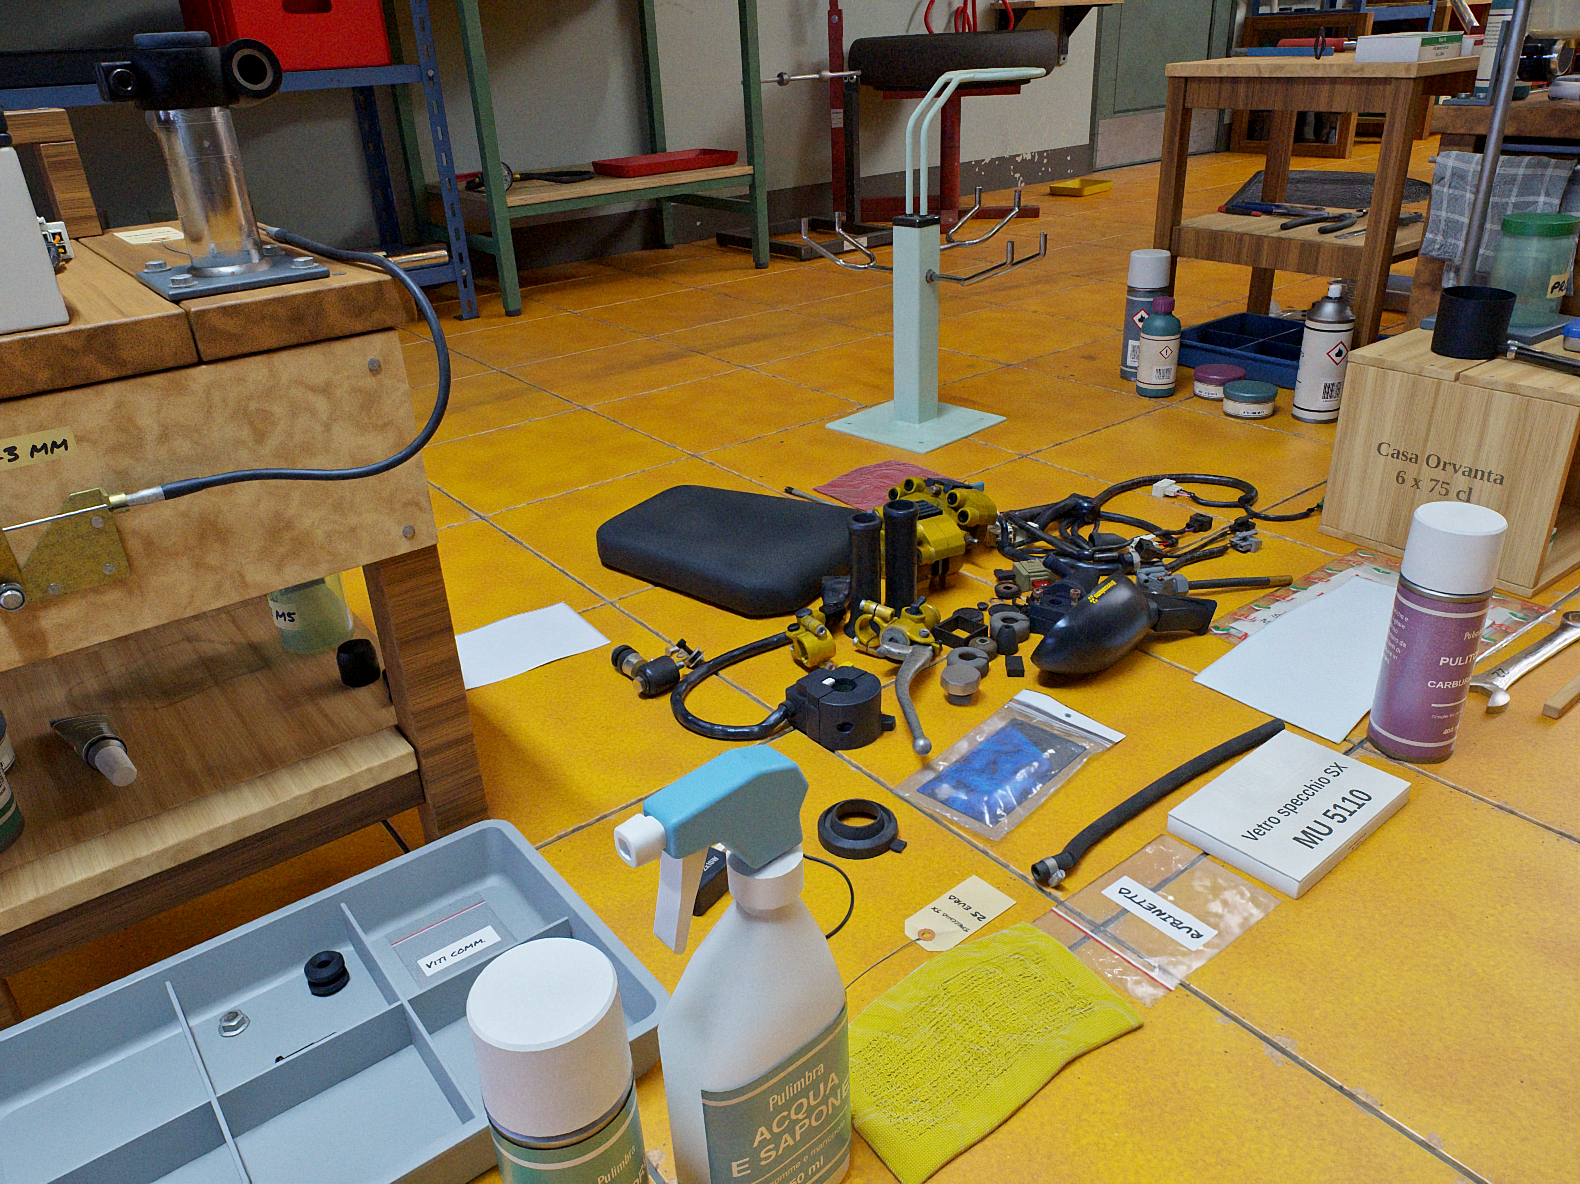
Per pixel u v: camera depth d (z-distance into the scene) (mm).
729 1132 545
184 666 945
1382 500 1280
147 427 637
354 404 703
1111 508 1449
